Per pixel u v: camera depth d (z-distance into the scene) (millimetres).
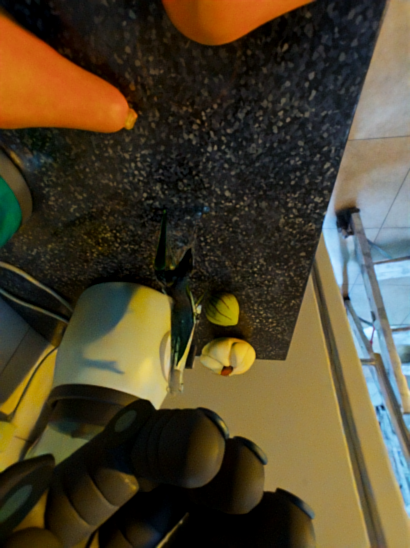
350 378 533
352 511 408
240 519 92
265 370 560
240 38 177
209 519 99
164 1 132
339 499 418
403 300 1601
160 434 80
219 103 205
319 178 241
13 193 257
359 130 954
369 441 462
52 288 411
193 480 73
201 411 84
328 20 167
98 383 291
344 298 1611
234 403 523
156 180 258
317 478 436
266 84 193
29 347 529
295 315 400
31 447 540
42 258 361
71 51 191
